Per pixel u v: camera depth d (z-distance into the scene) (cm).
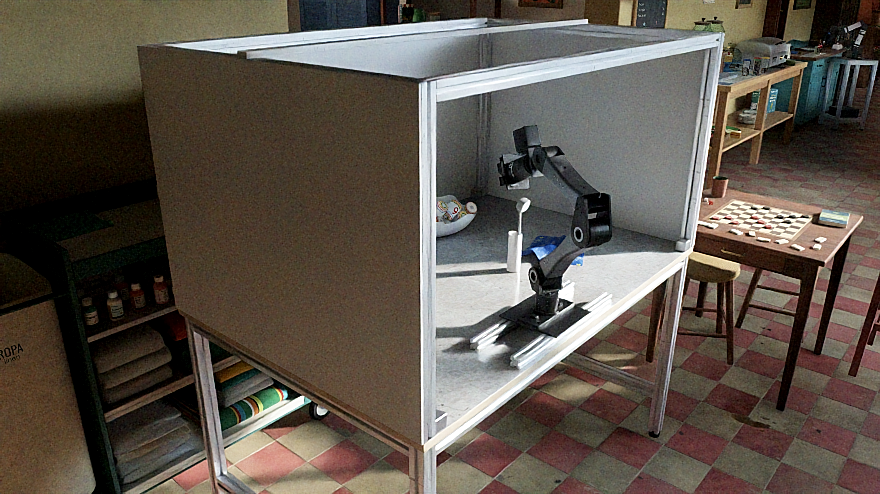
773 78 660.1
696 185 240.8
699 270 326.7
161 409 243.9
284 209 153.5
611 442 277.9
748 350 345.6
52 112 229.2
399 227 130.9
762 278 427.1
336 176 138.6
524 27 223.7
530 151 185.2
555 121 274.9
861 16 1151.1
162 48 168.4
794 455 269.9
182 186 180.5
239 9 272.9
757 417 293.4
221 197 169.4
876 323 328.6
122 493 219.0
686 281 326.9
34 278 202.1
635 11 520.2
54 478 203.5
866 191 600.1
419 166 123.1
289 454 269.7
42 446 198.3
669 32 231.6
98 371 207.5
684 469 262.6
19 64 217.8
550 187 285.3
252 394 264.8
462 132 289.2
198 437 248.7
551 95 272.7
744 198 339.5
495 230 265.7
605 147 263.9
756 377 322.6
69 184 239.4
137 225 226.5
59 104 230.3
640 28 237.7
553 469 262.7
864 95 1082.4
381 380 148.2
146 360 218.6
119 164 251.4
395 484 254.5
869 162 693.3
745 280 424.2
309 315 159.0
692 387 314.8
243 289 175.0
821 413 295.8
